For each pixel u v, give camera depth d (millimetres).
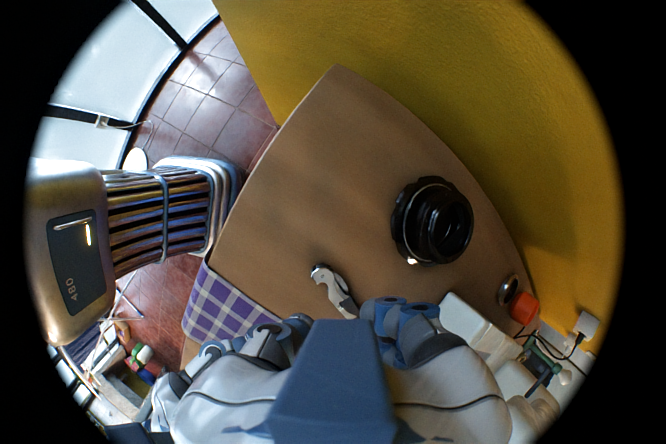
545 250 172
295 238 168
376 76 180
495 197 225
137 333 1027
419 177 161
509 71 54
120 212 267
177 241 536
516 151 117
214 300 173
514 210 199
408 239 160
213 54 670
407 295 191
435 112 177
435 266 186
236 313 178
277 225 164
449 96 136
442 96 143
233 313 178
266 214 161
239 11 113
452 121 169
